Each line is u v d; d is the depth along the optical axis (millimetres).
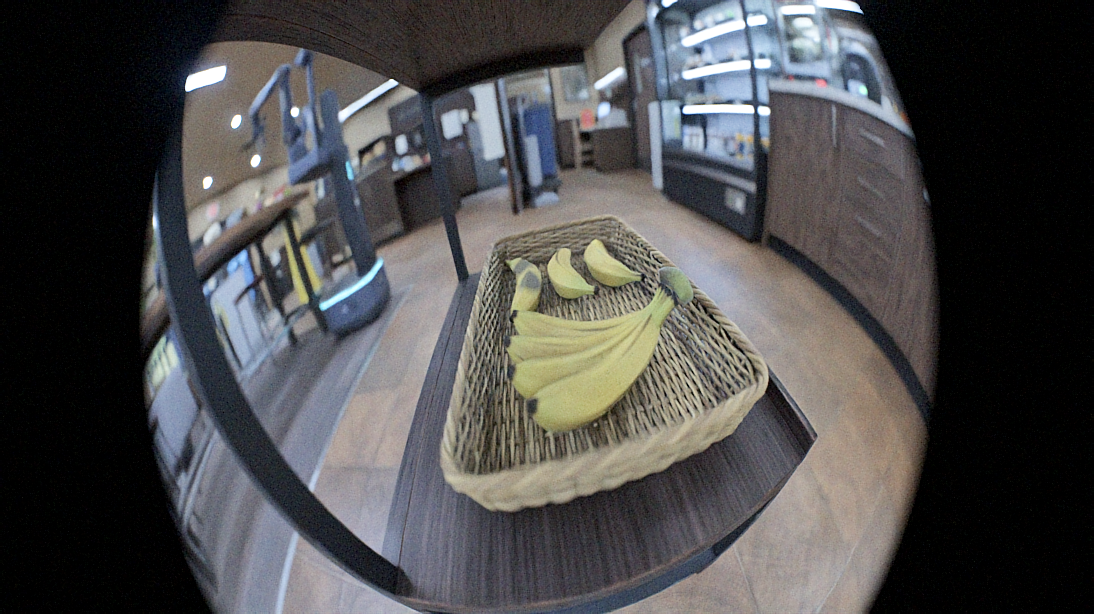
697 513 152
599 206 2332
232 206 1953
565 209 2446
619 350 235
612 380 221
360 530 461
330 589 311
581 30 309
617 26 3036
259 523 358
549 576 148
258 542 298
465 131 4881
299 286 1968
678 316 297
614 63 3648
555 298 431
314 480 564
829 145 460
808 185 695
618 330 253
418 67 294
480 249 1975
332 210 3117
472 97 4569
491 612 144
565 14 251
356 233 1258
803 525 240
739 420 171
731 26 905
